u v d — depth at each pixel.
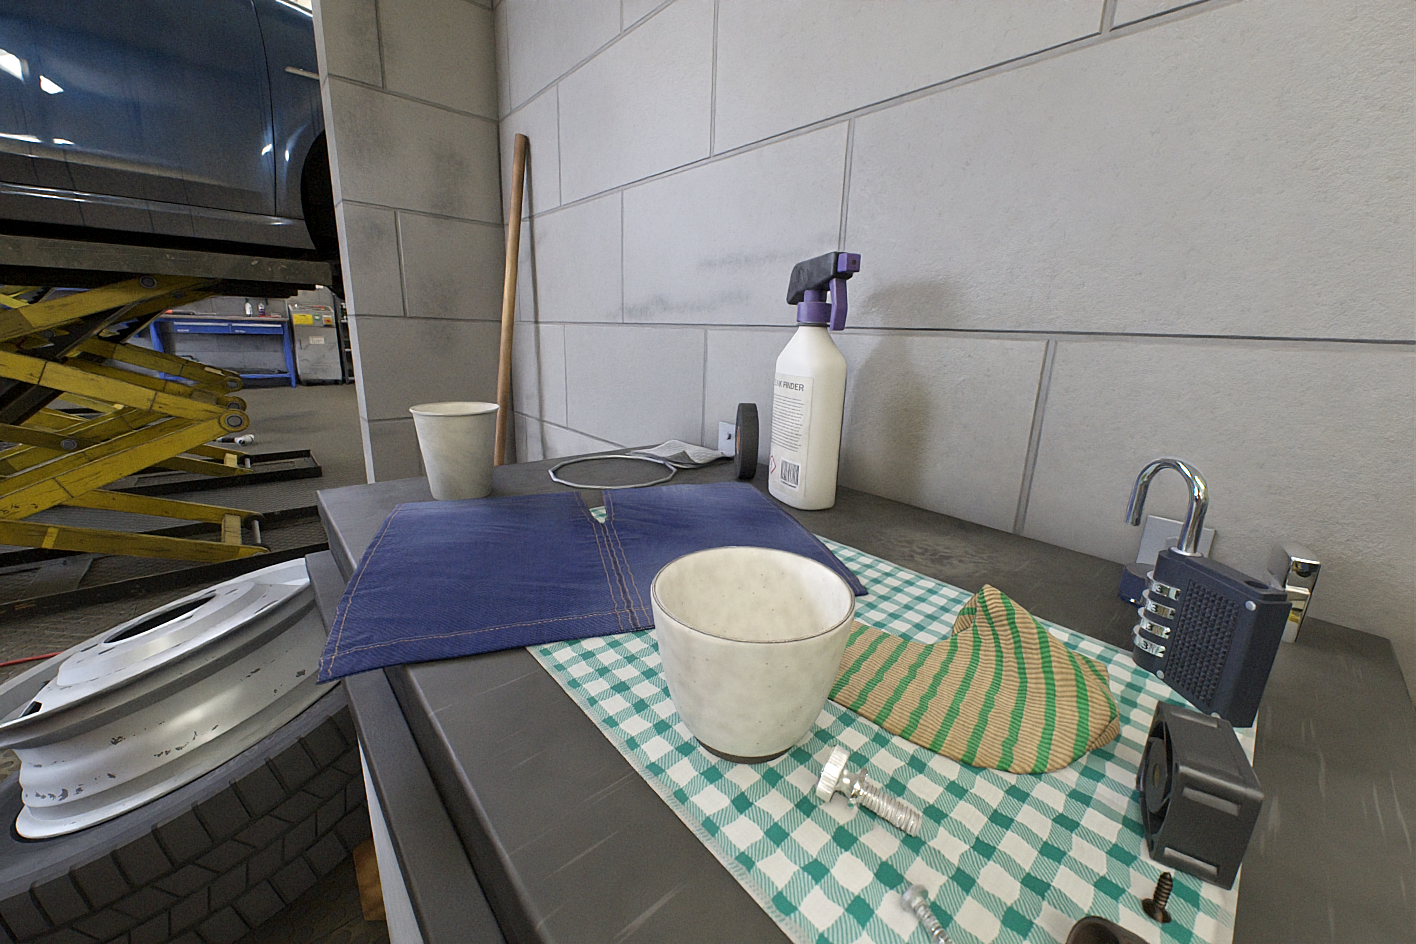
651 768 0.207
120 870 0.563
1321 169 0.321
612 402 0.983
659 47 0.757
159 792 0.652
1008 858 0.175
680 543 0.421
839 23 0.546
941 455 0.528
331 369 7.226
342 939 0.759
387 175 1.074
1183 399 0.385
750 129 0.653
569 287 1.047
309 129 1.716
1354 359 0.321
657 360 0.862
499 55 1.143
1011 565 0.412
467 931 0.196
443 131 1.124
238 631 0.722
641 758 0.211
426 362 1.192
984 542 0.458
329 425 4.488
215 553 1.785
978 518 0.509
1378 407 0.317
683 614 0.238
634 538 0.427
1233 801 0.159
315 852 0.670
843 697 0.247
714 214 0.720
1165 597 0.269
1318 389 0.334
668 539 0.428
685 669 0.191
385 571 0.356
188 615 0.774
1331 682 0.277
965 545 0.450
